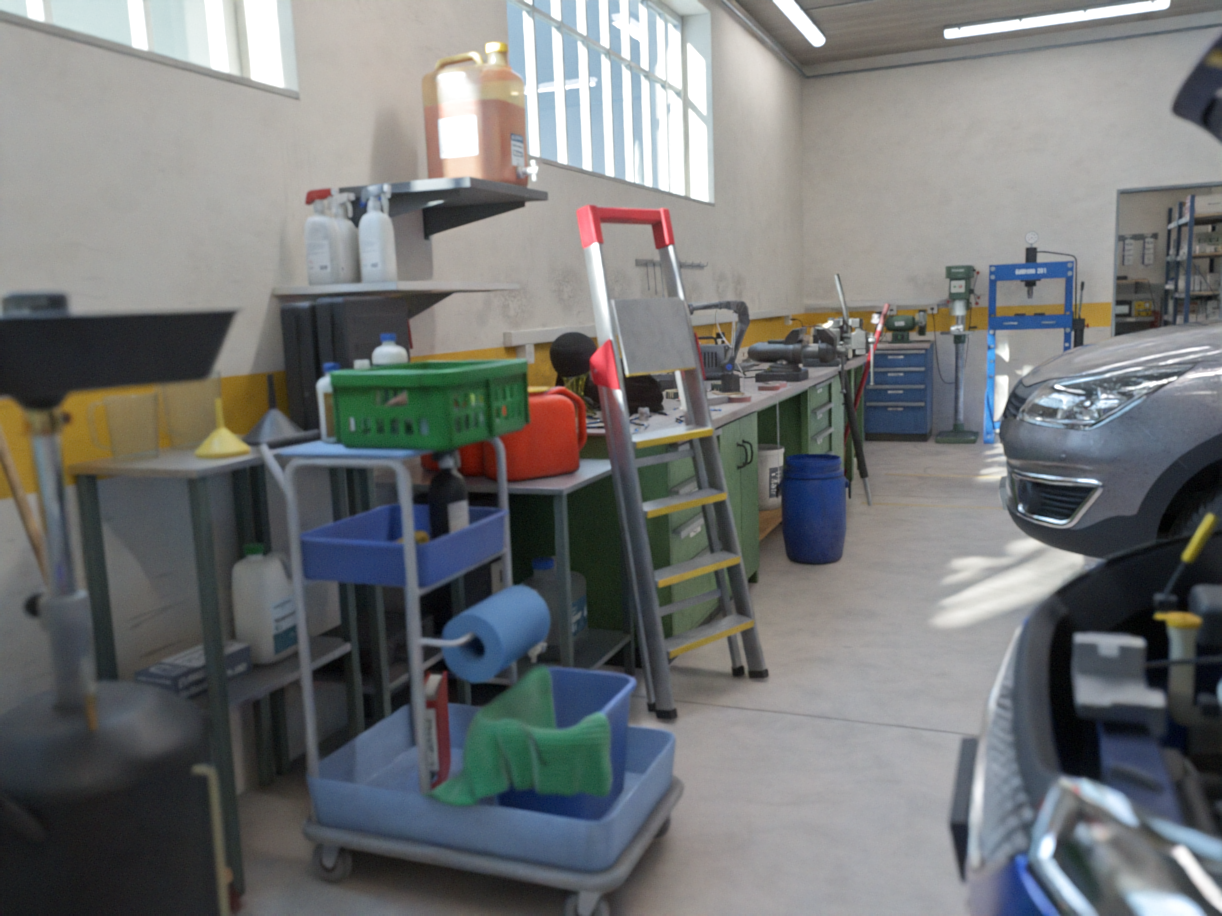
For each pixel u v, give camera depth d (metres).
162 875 1.552
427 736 2.486
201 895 1.624
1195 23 8.523
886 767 2.936
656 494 3.660
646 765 2.602
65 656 1.581
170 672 2.398
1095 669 1.626
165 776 1.547
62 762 1.484
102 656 2.443
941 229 9.449
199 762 1.618
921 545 5.480
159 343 1.470
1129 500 3.619
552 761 2.188
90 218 2.437
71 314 1.334
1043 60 8.953
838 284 6.610
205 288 2.771
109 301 2.489
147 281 2.593
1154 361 3.671
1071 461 3.709
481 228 4.138
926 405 9.153
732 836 2.590
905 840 2.545
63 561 1.571
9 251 2.251
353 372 2.237
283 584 2.654
